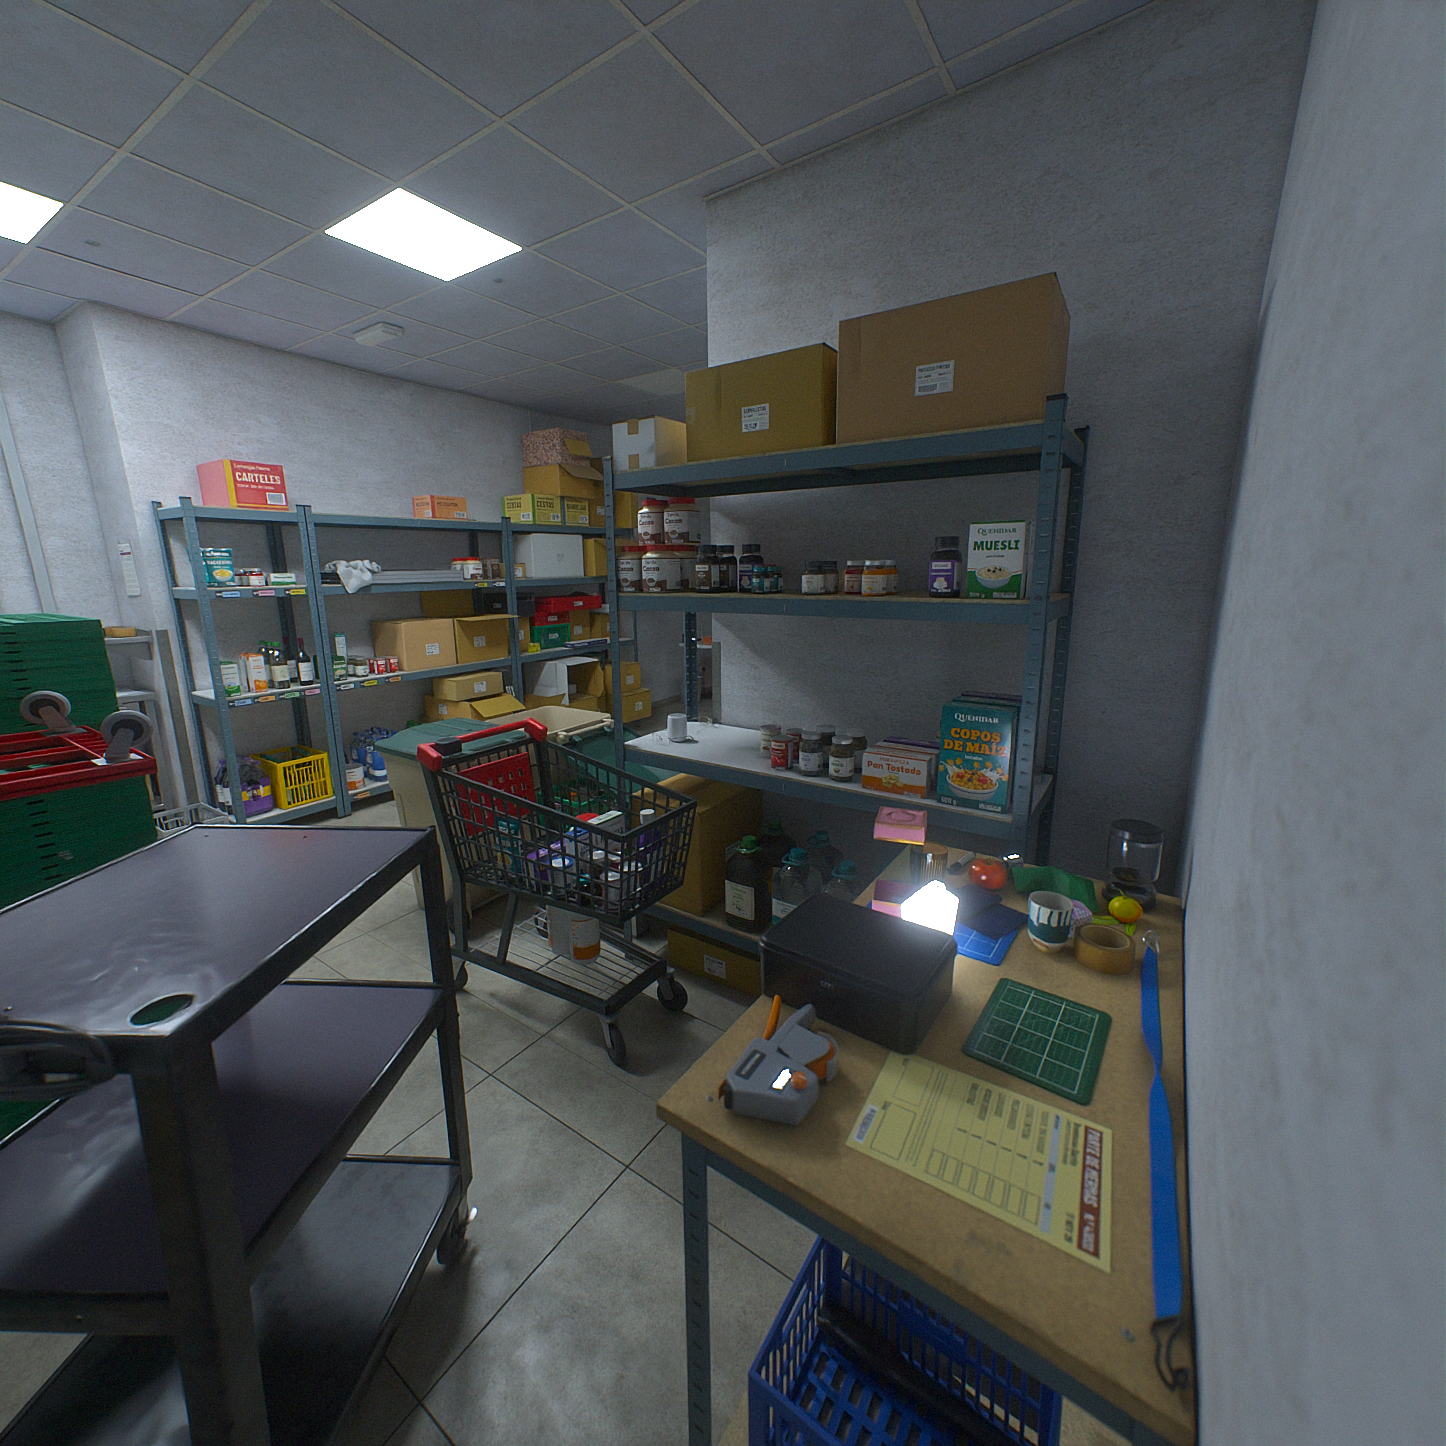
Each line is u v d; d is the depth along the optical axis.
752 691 2.831
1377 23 0.643
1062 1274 0.719
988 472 2.123
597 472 5.792
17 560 3.849
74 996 0.901
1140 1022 1.099
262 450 4.215
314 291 3.373
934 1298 0.761
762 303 2.502
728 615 2.835
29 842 1.614
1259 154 1.693
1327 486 0.500
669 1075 2.143
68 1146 1.137
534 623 5.757
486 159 2.309
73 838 1.673
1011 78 1.951
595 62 1.878
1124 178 1.842
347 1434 1.297
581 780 3.374
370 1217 1.493
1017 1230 0.763
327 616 4.636
